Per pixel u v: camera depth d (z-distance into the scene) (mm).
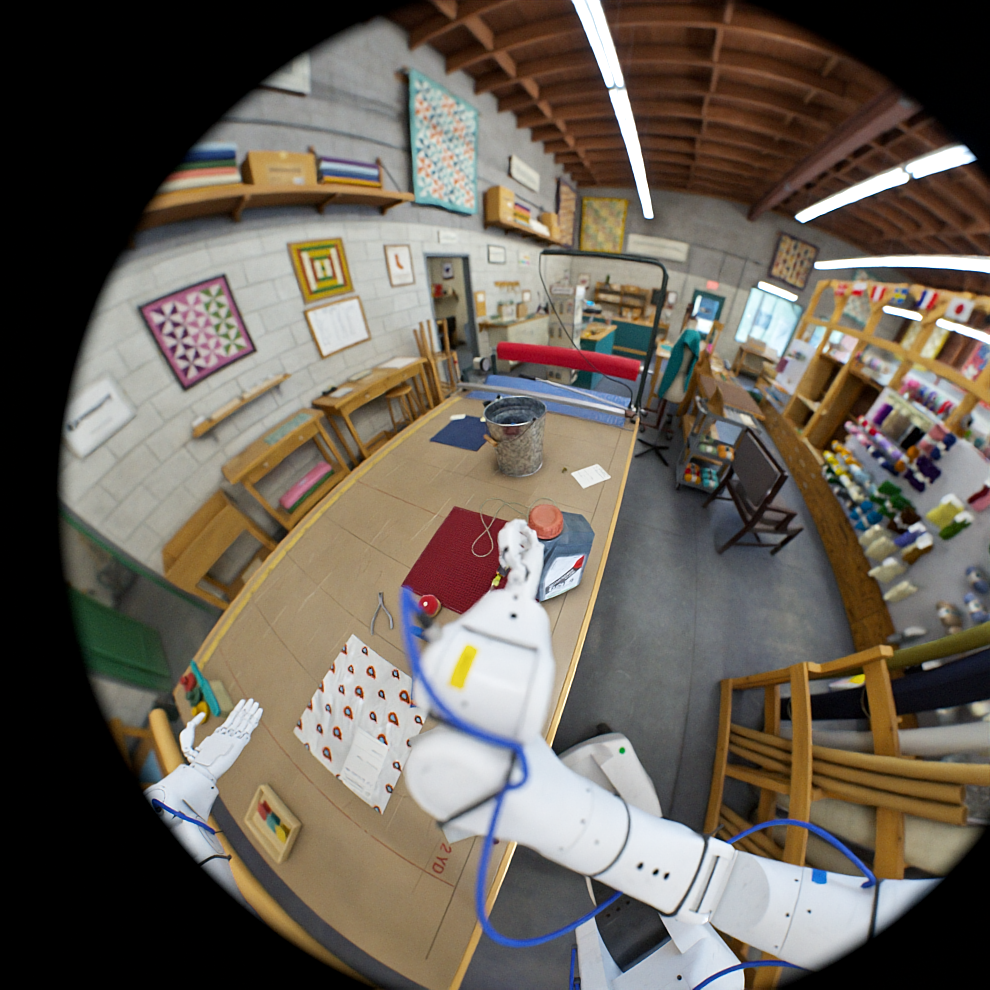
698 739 996
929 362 847
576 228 4969
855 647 1263
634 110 1319
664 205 3985
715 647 1374
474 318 3329
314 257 986
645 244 4846
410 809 274
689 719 1078
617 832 114
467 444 1153
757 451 1450
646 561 1810
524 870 508
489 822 85
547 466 1086
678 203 3848
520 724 131
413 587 651
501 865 226
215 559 738
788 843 287
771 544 1799
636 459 2675
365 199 971
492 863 226
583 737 1015
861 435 1536
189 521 668
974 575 460
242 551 1125
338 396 1553
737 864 95
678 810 734
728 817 607
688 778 851
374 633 538
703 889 76
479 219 2372
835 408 2330
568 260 5509
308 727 318
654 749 972
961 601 544
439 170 1363
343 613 552
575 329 2747
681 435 3166
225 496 864
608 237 4932
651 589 1654
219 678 272
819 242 3143
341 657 469
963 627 482
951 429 742
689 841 115
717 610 1556
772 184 2292
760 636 1413
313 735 311
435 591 655
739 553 1909
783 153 1300
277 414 1267
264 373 1049
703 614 1535
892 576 1101
